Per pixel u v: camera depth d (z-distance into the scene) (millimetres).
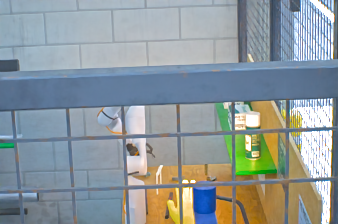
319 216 2881
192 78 800
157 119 5615
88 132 5628
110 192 5747
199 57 5507
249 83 802
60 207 5770
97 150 5665
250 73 800
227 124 4448
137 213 4219
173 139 5655
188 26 5451
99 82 799
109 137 823
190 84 801
